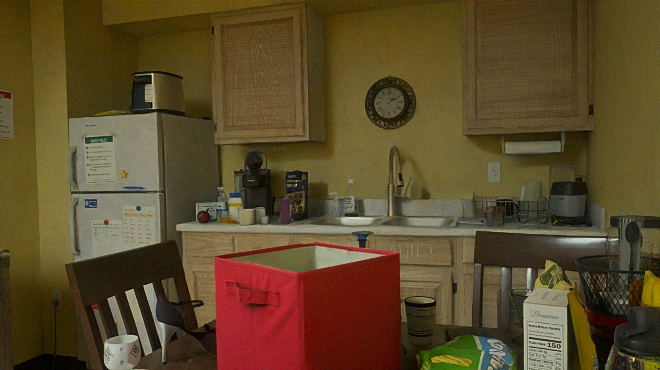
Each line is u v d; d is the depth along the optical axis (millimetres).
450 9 3159
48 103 3270
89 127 3134
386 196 3324
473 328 1447
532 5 2720
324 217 3283
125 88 3719
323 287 945
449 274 2602
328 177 3435
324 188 3446
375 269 1044
